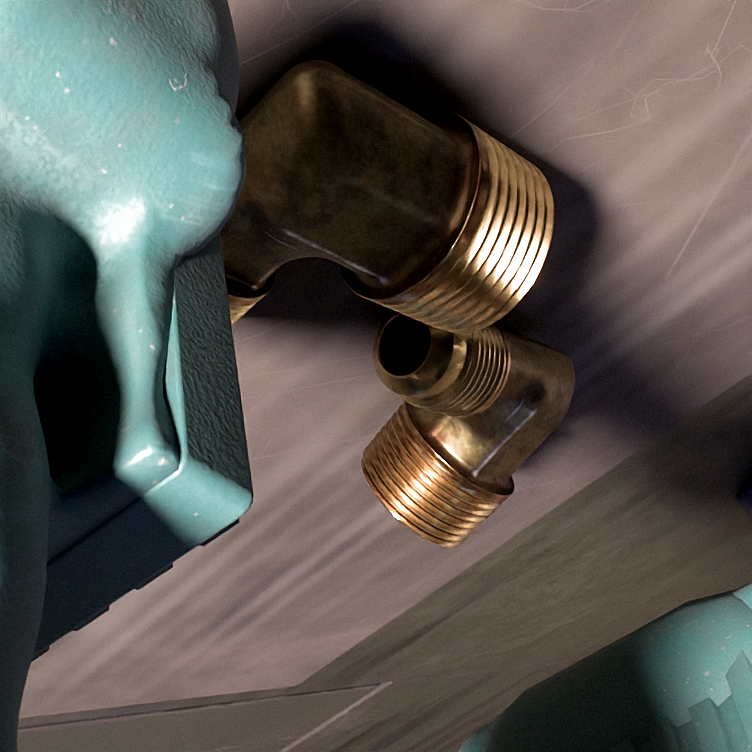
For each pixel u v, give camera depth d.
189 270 0.076
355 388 0.231
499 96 0.171
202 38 0.078
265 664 0.361
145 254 0.072
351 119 0.140
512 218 0.151
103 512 0.064
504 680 0.498
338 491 0.270
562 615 0.440
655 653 0.137
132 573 0.067
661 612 0.493
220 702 0.381
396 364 0.206
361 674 0.412
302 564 0.301
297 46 0.149
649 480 0.343
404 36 0.154
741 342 0.279
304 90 0.139
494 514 0.319
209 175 0.075
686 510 0.381
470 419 0.219
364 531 0.297
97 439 0.066
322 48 0.151
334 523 0.286
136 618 0.293
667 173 0.205
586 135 0.187
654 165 0.201
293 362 0.214
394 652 0.403
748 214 0.227
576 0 0.160
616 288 0.234
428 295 0.153
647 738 0.133
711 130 0.198
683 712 0.131
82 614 0.069
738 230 0.230
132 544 0.066
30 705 0.319
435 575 0.346
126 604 0.282
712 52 0.180
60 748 0.364
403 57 0.157
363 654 0.392
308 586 0.316
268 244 0.150
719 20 0.174
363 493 0.276
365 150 0.141
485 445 0.220
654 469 0.336
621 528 0.373
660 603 0.479
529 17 0.159
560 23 0.162
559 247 0.213
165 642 0.314
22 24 0.066
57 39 0.068
